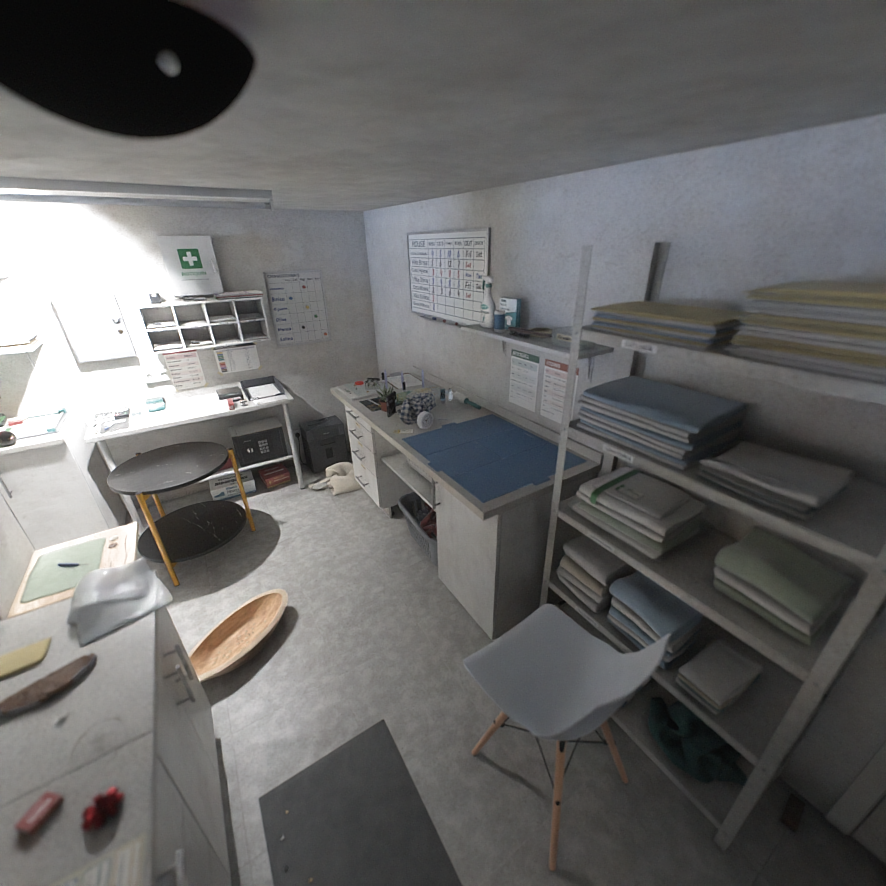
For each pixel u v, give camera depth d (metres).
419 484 2.432
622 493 1.458
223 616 2.226
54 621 1.181
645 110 0.846
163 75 0.432
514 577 1.823
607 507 1.458
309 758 1.605
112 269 2.592
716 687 1.273
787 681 1.361
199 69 0.448
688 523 1.391
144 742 0.888
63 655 1.082
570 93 0.737
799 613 1.030
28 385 2.582
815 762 1.408
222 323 2.808
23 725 0.927
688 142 1.141
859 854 1.339
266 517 3.029
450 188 1.985
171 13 0.396
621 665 1.348
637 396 1.317
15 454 2.229
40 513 2.383
